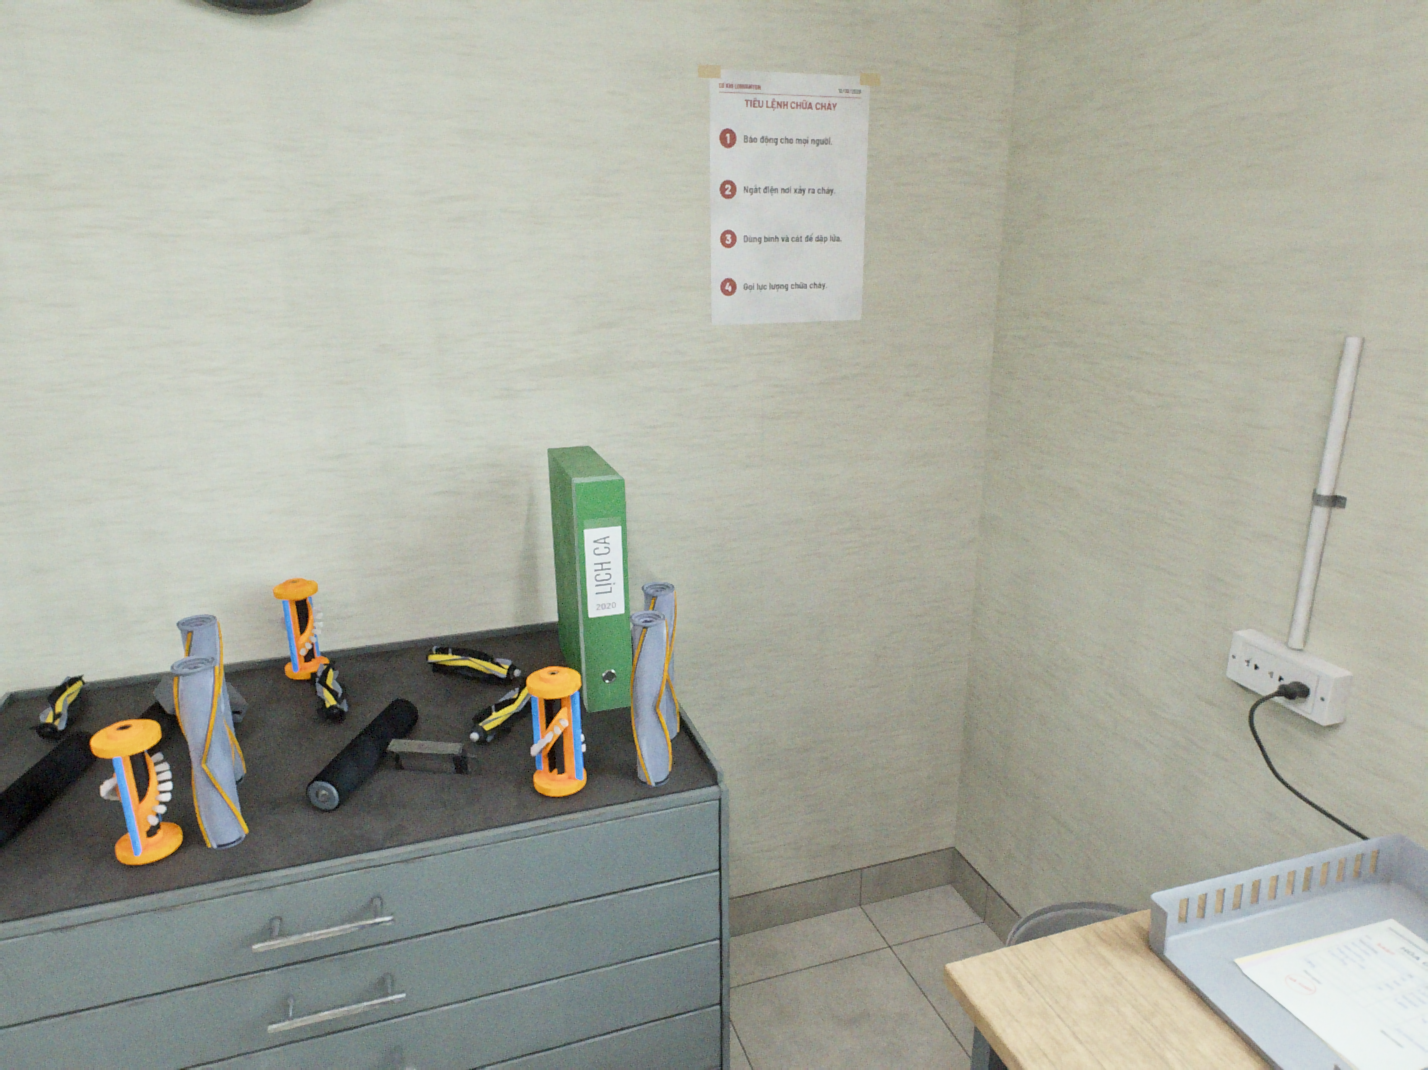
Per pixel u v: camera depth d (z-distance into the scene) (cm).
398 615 166.4
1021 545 187.6
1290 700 128.2
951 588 203.2
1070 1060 87.4
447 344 156.3
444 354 156.6
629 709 143.8
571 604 147.2
